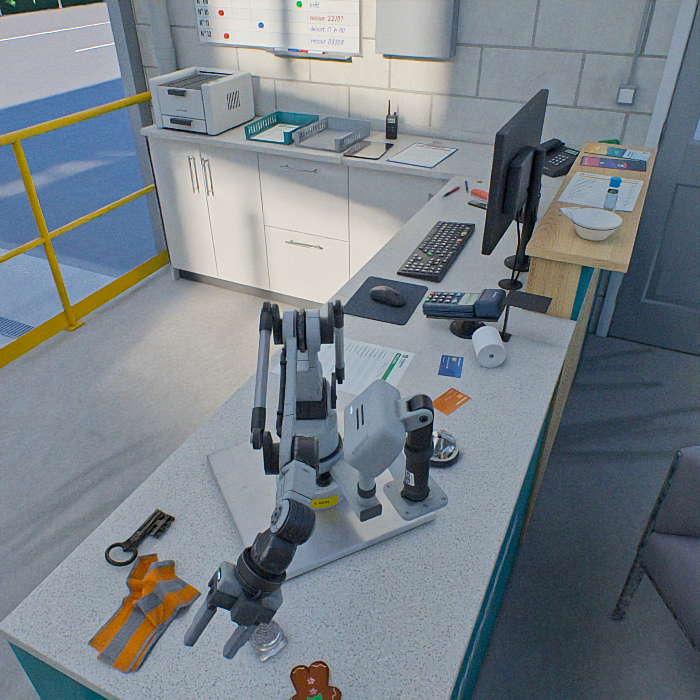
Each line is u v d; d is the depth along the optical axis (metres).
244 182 3.201
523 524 1.994
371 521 1.088
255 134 3.168
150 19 3.356
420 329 1.637
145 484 1.189
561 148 2.721
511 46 2.756
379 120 3.201
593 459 2.520
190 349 3.201
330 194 3.012
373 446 0.636
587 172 2.057
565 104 2.780
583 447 2.578
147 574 0.982
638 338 3.199
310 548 1.042
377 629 0.940
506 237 2.114
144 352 3.181
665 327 3.107
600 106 2.723
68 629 0.945
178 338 3.287
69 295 4.907
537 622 1.934
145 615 0.938
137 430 2.688
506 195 1.651
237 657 0.906
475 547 1.063
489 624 1.604
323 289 3.340
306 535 0.670
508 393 1.411
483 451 1.256
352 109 3.235
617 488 2.390
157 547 1.068
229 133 3.207
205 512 1.131
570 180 1.995
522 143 1.717
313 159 2.918
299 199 3.106
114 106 3.275
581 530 2.226
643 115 2.669
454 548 1.061
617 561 2.116
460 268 1.926
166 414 2.775
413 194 2.819
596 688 1.766
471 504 1.142
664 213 2.835
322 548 1.042
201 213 3.441
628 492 2.372
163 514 1.116
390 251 2.030
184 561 1.044
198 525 1.107
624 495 2.360
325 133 3.177
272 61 3.292
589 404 2.808
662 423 2.698
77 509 2.325
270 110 3.430
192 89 3.068
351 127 3.187
